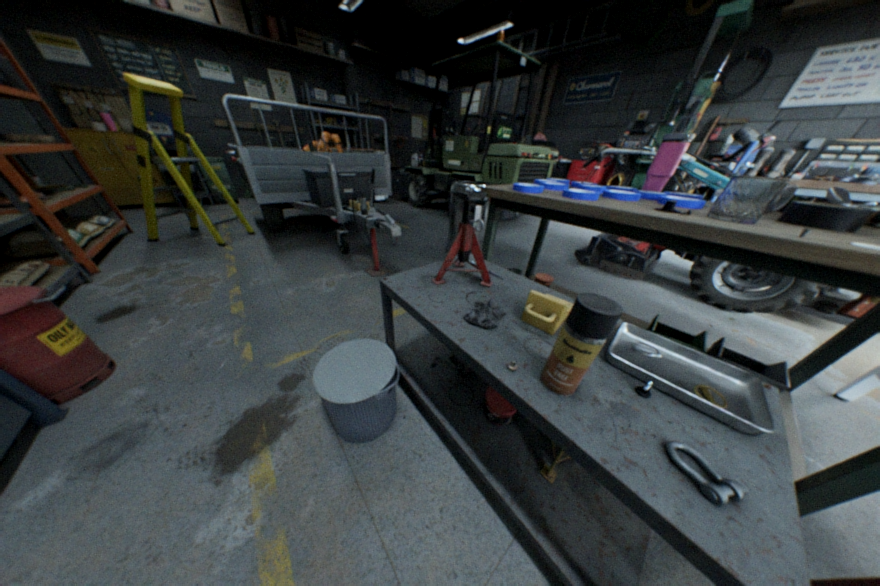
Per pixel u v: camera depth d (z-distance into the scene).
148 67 3.104
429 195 4.086
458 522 0.650
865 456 0.477
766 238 0.457
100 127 2.867
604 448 0.358
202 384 0.979
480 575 0.570
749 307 1.583
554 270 2.165
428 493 0.702
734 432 0.390
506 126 3.189
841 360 1.299
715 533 0.281
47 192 1.745
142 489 0.678
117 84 3.022
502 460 0.676
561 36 3.723
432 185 4.040
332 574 0.560
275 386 0.987
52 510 0.631
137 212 3.141
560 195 0.809
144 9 2.801
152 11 2.836
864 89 2.159
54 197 1.712
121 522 0.618
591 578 0.492
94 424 0.824
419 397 0.848
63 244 1.643
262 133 4.090
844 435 0.924
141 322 1.287
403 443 0.819
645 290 1.909
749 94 2.619
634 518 0.579
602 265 2.177
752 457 0.357
